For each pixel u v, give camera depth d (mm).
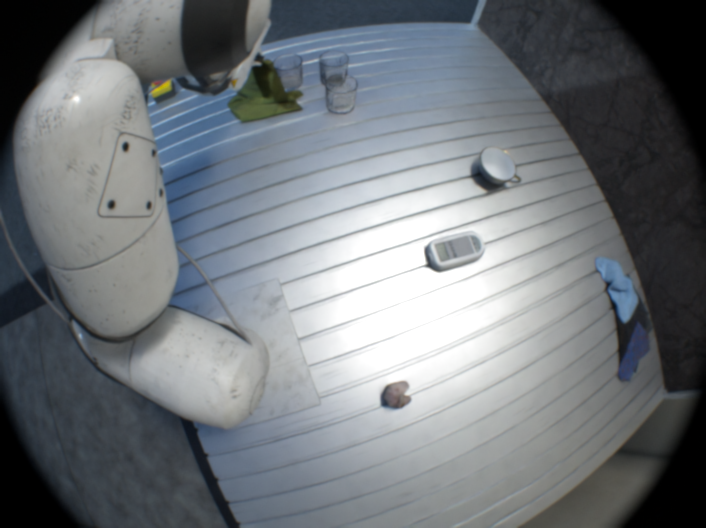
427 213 782
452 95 885
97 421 1319
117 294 180
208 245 721
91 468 1227
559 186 824
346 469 611
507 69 957
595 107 716
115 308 186
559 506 956
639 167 642
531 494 596
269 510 573
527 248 762
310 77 874
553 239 775
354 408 648
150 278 200
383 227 753
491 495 599
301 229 742
